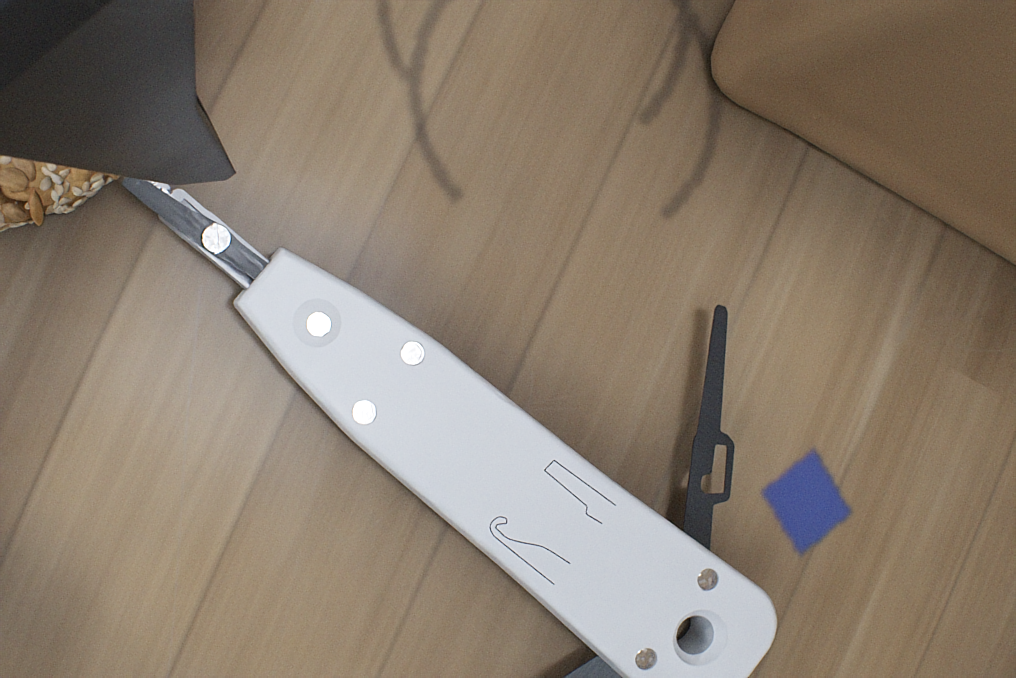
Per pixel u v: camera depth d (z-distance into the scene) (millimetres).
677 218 315
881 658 332
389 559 298
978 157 283
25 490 277
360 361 279
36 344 277
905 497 333
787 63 281
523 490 288
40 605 278
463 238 302
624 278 312
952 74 249
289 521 292
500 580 305
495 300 304
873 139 303
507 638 306
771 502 322
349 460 296
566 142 308
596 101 310
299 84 291
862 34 250
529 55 305
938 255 334
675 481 316
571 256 308
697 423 317
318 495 294
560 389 308
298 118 292
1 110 85
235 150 288
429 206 300
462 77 301
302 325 275
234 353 289
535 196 306
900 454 332
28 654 277
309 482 293
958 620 338
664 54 314
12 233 275
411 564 299
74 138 102
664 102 314
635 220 312
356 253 295
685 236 316
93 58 87
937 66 248
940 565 336
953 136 278
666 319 315
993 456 340
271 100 290
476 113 302
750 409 321
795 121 311
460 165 301
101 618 281
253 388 290
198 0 285
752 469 321
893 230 331
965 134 274
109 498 282
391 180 297
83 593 280
